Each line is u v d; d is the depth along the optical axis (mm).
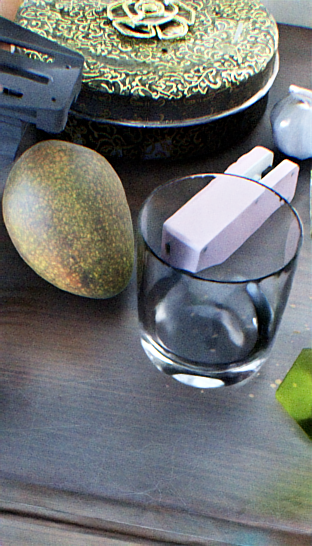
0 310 613
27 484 554
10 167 684
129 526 596
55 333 604
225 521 545
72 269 585
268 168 656
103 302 618
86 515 568
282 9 807
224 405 579
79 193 567
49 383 584
